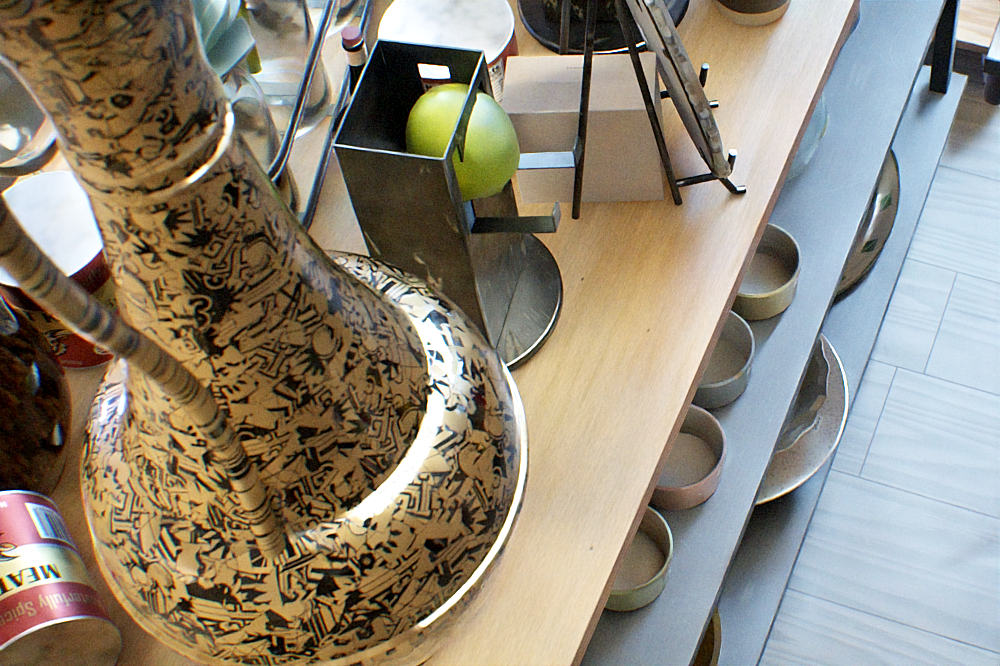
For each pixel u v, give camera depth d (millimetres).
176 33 554
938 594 2030
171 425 705
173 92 570
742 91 1203
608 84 1075
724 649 1770
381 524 742
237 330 664
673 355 1072
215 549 733
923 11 1764
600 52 1217
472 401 786
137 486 751
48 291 473
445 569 768
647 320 1089
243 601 734
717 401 1472
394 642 773
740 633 1780
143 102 562
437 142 936
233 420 695
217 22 977
